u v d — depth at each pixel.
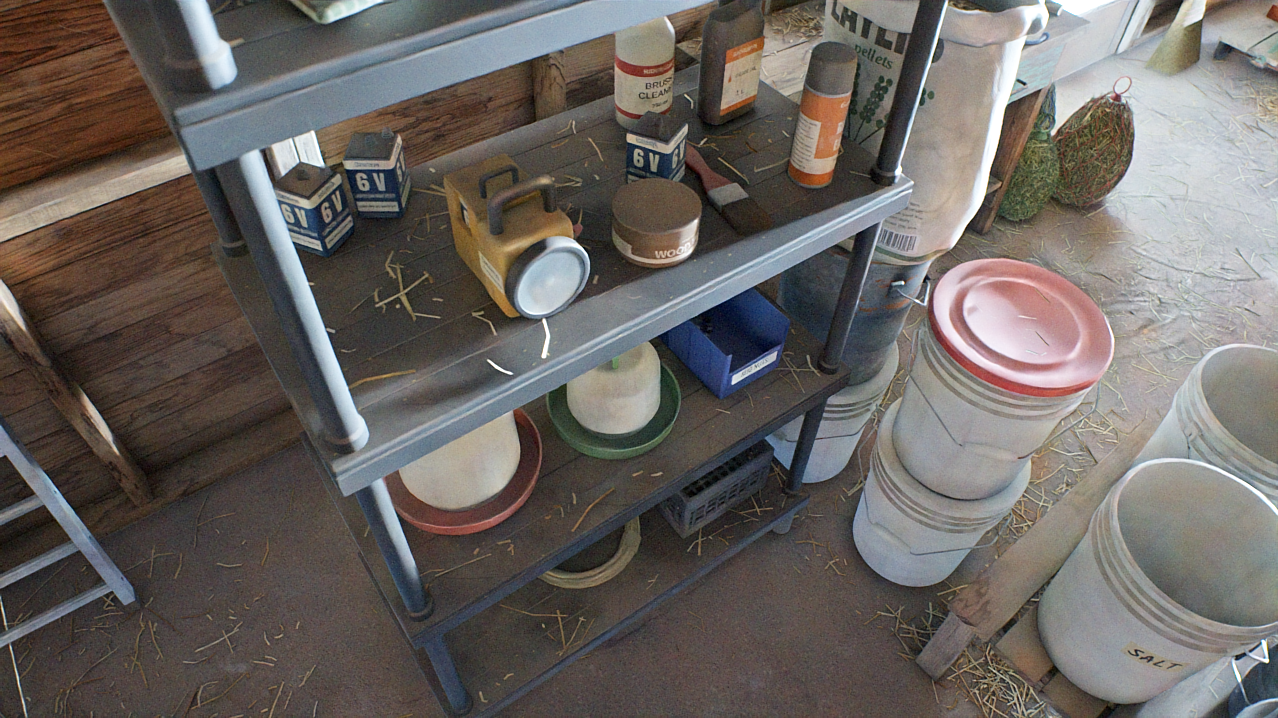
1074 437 2.195
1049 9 2.201
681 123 1.127
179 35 0.526
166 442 1.980
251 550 1.920
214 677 1.718
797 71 1.952
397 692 1.713
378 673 1.738
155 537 1.933
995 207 2.664
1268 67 3.624
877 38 1.230
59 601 1.816
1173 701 1.431
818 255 1.533
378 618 1.820
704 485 1.875
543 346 0.989
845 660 1.781
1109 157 2.663
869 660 1.782
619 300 1.043
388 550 1.050
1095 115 2.645
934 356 1.430
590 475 1.383
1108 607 1.289
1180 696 1.437
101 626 1.778
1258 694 1.598
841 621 1.841
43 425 1.746
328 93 0.596
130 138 1.488
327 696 1.702
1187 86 3.468
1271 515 1.277
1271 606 1.245
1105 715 1.436
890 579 1.902
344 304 1.028
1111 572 1.253
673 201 1.083
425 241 1.110
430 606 1.202
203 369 1.914
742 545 1.817
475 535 1.303
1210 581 1.410
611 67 2.079
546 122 1.304
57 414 1.751
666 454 1.415
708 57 1.224
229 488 2.030
